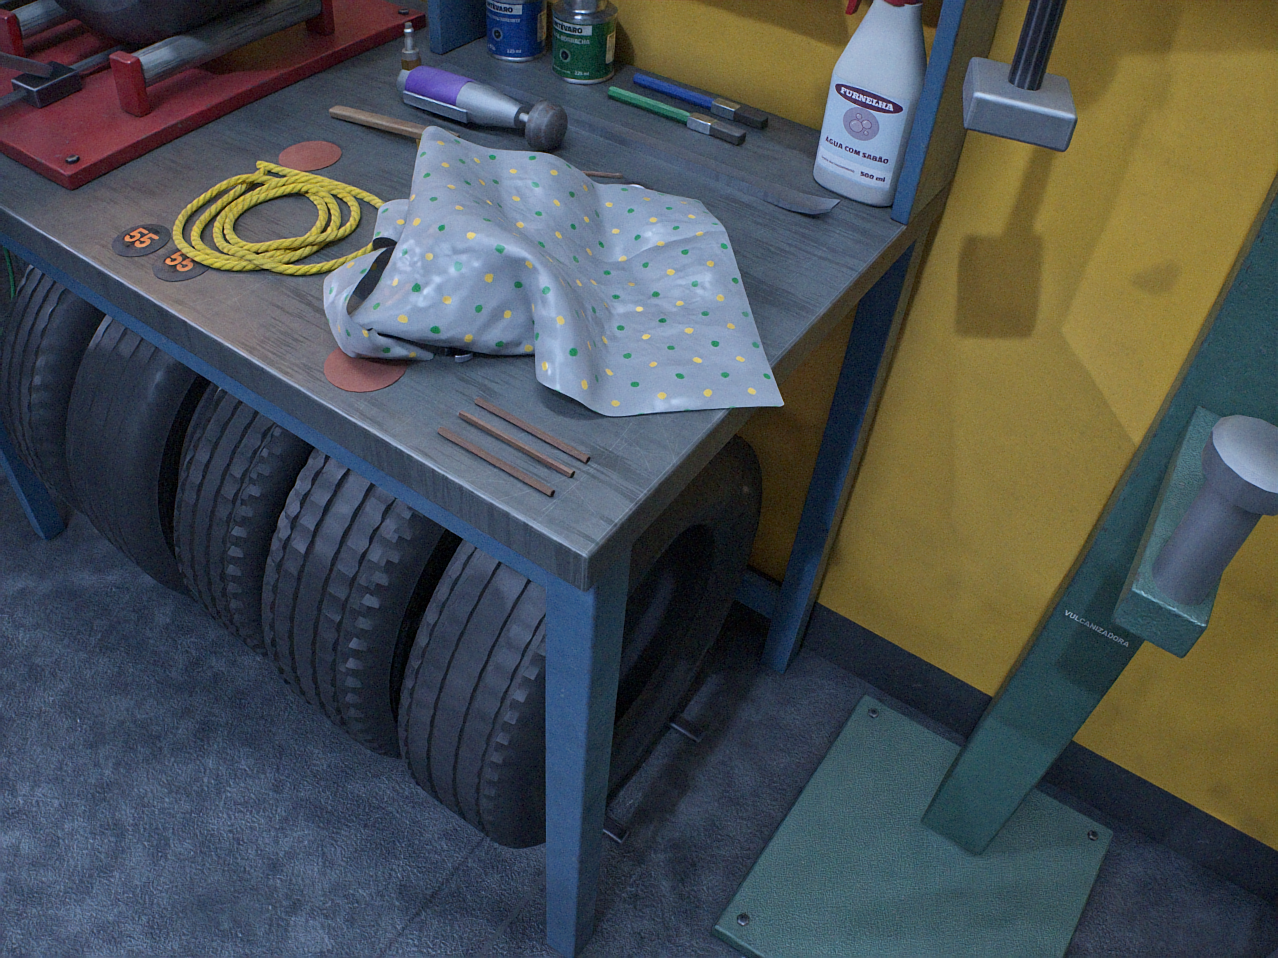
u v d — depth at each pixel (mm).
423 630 1057
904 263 1056
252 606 1264
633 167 992
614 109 1082
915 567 1405
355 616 1091
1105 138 916
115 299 845
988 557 1315
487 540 752
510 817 1102
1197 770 1304
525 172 836
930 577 1399
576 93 1106
